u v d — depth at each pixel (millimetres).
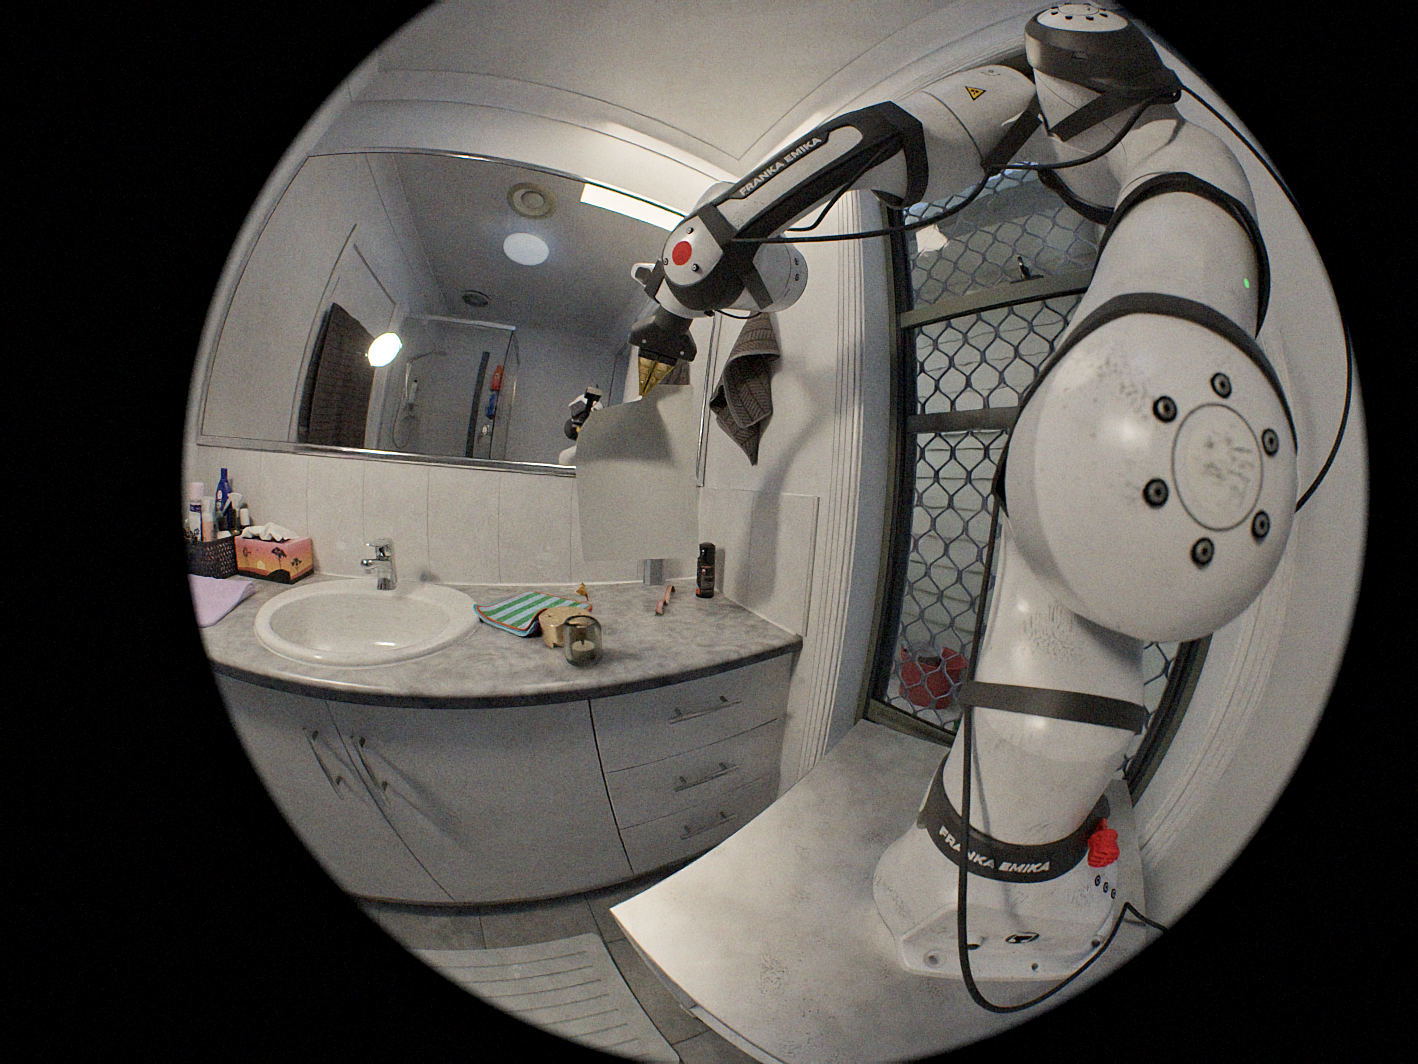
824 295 676
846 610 582
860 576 599
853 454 586
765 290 290
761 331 742
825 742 578
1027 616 152
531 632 470
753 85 596
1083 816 71
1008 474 108
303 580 244
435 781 212
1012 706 115
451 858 166
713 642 595
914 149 162
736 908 119
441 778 222
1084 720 86
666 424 538
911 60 395
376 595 362
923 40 326
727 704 536
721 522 933
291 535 235
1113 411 51
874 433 610
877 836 193
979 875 82
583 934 216
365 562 324
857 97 573
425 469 538
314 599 225
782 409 767
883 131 153
